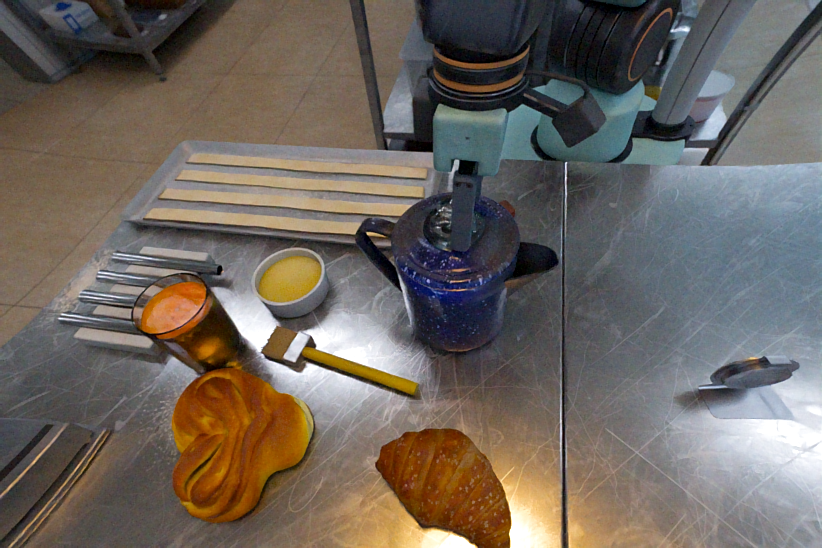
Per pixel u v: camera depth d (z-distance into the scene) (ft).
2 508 1.411
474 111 0.940
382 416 1.549
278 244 2.127
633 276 1.794
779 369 1.330
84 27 9.312
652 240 1.896
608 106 2.162
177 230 2.264
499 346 1.665
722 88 5.316
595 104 0.948
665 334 1.625
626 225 1.962
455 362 1.644
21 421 1.666
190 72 9.435
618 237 1.926
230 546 1.358
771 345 1.565
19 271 6.223
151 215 2.319
